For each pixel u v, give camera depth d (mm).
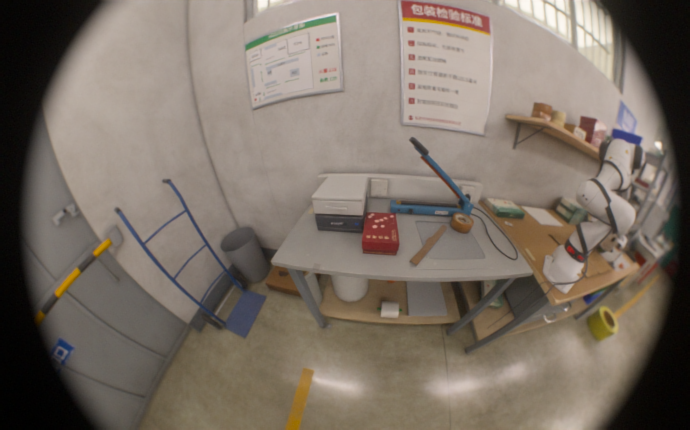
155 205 591
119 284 350
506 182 750
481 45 369
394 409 525
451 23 347
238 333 895
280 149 901
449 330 850
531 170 650
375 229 567
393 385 649
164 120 533
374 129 764
